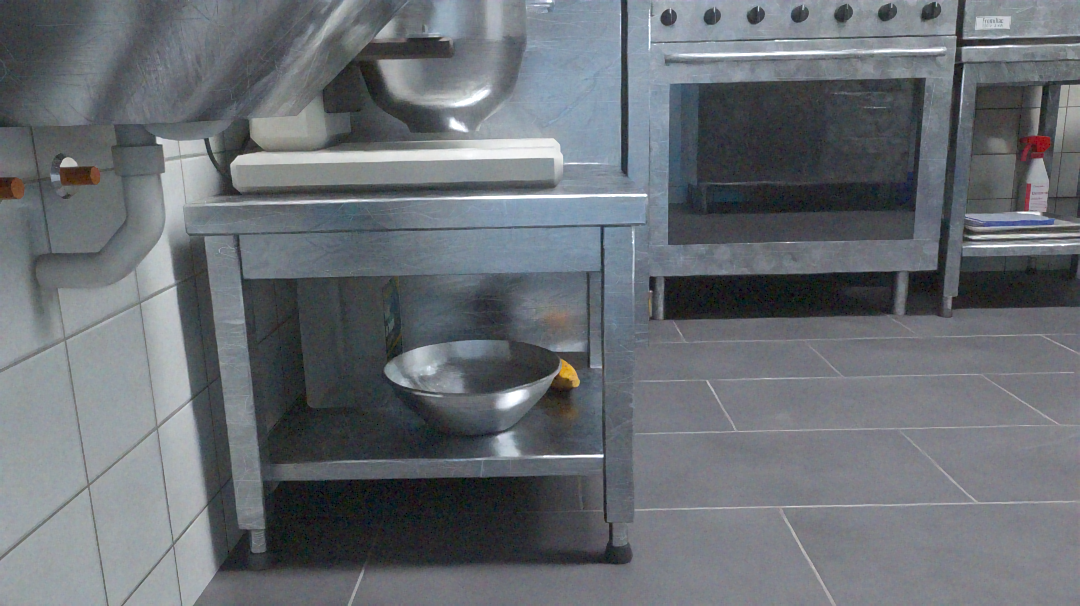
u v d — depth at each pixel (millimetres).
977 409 1652
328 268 1048
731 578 1093
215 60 562
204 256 1121
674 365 1970
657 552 1160
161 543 982
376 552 1178
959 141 2215
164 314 1002
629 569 1119
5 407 709
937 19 2129
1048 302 2468
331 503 1326
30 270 747
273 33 611
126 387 910
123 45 556
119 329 898
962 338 2129
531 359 1347
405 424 1268
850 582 1077
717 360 2000
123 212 911
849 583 1075
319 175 1078
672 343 2148
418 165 1075
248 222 1012
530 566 1133
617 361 1065
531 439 1200
